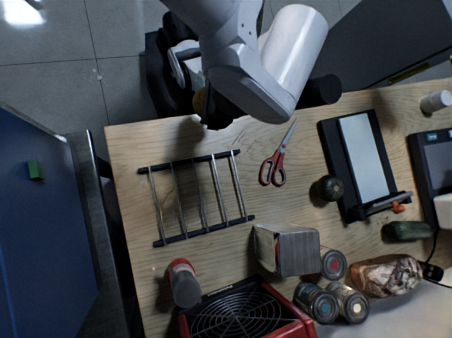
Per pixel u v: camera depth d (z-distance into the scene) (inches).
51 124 52.95
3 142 10.43
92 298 17.59
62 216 15.20
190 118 24.71
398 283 24.48
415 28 44.03
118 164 22.50
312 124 28.40
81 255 17.16
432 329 22.38
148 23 60.78
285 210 26.40
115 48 58.09
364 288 25.33
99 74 56.56
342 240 27.86
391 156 30.98
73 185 18.59
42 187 13.26
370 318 25.52
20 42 53.01
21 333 9.03
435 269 26.24
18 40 52.95
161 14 61.89
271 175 25.92
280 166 26.29
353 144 27.89
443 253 31.57
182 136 24.31
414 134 30.66
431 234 28.70
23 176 11.50
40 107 52.74
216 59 9.27
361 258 28.27
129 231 22.17
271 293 20.70
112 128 22.69
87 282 17.24
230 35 8.56
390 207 29.04
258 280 23.23
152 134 23.57
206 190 24.38
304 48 10.51
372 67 53.88
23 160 11.81
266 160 25.93
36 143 13.65
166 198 23.30
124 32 59.03
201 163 24.53
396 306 26.47
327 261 23.68
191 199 23.91
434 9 40.63
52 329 11.26
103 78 56.70
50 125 52.88
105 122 55.83
